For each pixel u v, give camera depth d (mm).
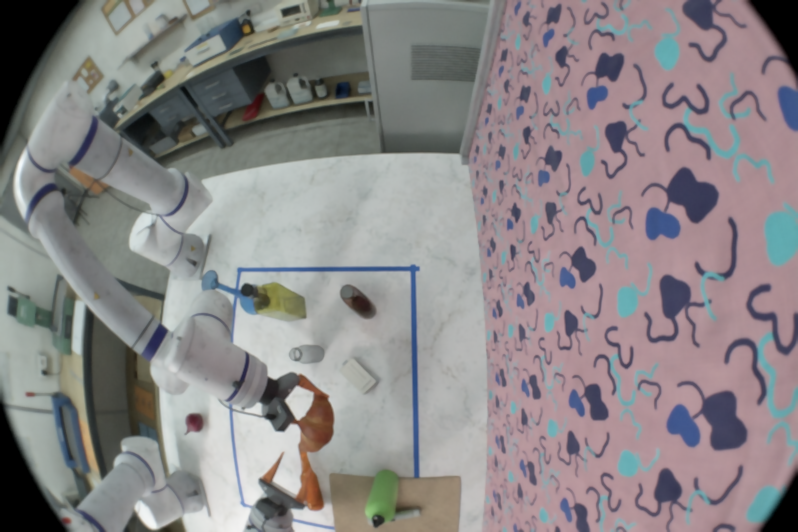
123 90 1073
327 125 1948
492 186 660
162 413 629
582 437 245
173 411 637
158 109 1193
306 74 1916
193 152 1958
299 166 947
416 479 615
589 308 272
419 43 661
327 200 893
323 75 1967
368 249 835
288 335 749
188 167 1892
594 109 219
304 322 762
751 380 51
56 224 126
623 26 118
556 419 318
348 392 701
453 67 759
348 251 833
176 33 916
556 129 314
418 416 681
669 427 120
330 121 1964
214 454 603
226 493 554
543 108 339
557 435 306
